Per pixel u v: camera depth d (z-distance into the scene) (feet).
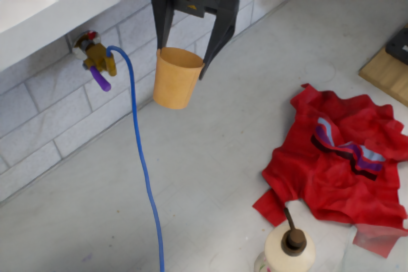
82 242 2.569
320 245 2.587
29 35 0.654
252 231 2.616
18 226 2.606
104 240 2.576
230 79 3.110
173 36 2.759
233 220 2.644
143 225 2.620
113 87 2.676
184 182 2.749
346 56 3.219
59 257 2.529
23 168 2.598
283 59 3.198
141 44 2.597
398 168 2.822
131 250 2.552
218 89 3.070
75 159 2.807
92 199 2.688
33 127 2.430
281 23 3.351
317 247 2.582
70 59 2.288
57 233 2.591
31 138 2.477
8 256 2.528
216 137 2.898
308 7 3.427
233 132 2.917
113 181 2.743
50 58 2.194
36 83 2.238
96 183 2.735
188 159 2.821
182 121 2.948
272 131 2.926
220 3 1.826
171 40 2.771
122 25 2.389
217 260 2.536
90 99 2.604
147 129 2.915
